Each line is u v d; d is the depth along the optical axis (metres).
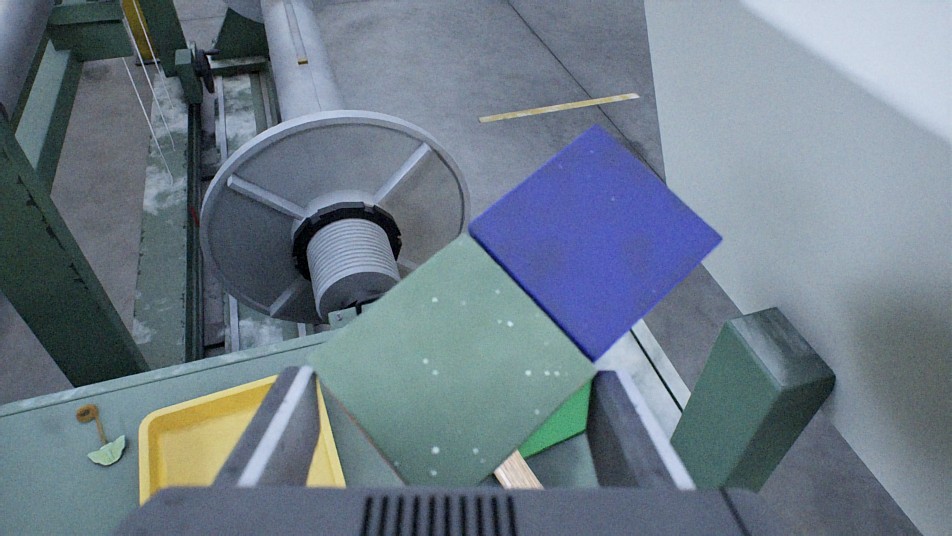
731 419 0.433
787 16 0.279
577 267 0.161
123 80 2.805
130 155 2.401
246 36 2.612
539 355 0.152
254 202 1.087
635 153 2.458
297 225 1.115
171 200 1.948
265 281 1.216
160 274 1.721
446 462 0.142
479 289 0.158
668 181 0.521
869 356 0.337
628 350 0.622
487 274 0.159
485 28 3.237
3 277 0.892
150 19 2.326
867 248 0.293
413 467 0.141
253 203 1.087
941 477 0.324
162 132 2.214
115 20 1.239
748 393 0.408
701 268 2.008
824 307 0.360
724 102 0.362
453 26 3.248
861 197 0.279
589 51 3.069
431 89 2.788
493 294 0.157
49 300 0.942
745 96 0.336
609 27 3.265
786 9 0.281
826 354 0.386
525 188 0.168
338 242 1.060
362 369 0.148
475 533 0.087
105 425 0.555
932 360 0.285
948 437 0.301
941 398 0.292
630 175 0.172
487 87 2.807
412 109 2.666
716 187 0.430
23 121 1.061
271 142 1.008
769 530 0.089
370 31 3.193
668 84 0.428
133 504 0.505
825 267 0.338
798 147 0.309
